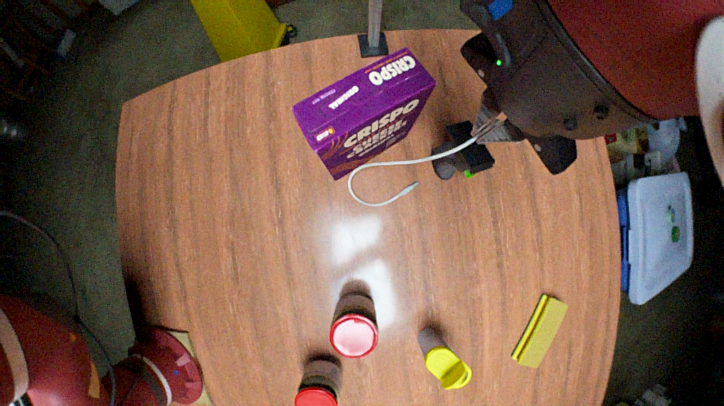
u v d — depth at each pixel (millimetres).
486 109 195
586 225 469
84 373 147
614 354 1120
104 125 1295
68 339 145
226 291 459
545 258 464
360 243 469
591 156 485
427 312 456
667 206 518
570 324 447
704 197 1050
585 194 476
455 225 471
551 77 71
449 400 435
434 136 488
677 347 1067
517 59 85
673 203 519
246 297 459
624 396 1059
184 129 492
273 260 466
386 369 444
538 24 61
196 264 464
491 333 450
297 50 508
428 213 474
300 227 472
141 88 1316
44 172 1269
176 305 455
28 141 1313
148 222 472
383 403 436
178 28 1361
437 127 490
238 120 493
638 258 499
